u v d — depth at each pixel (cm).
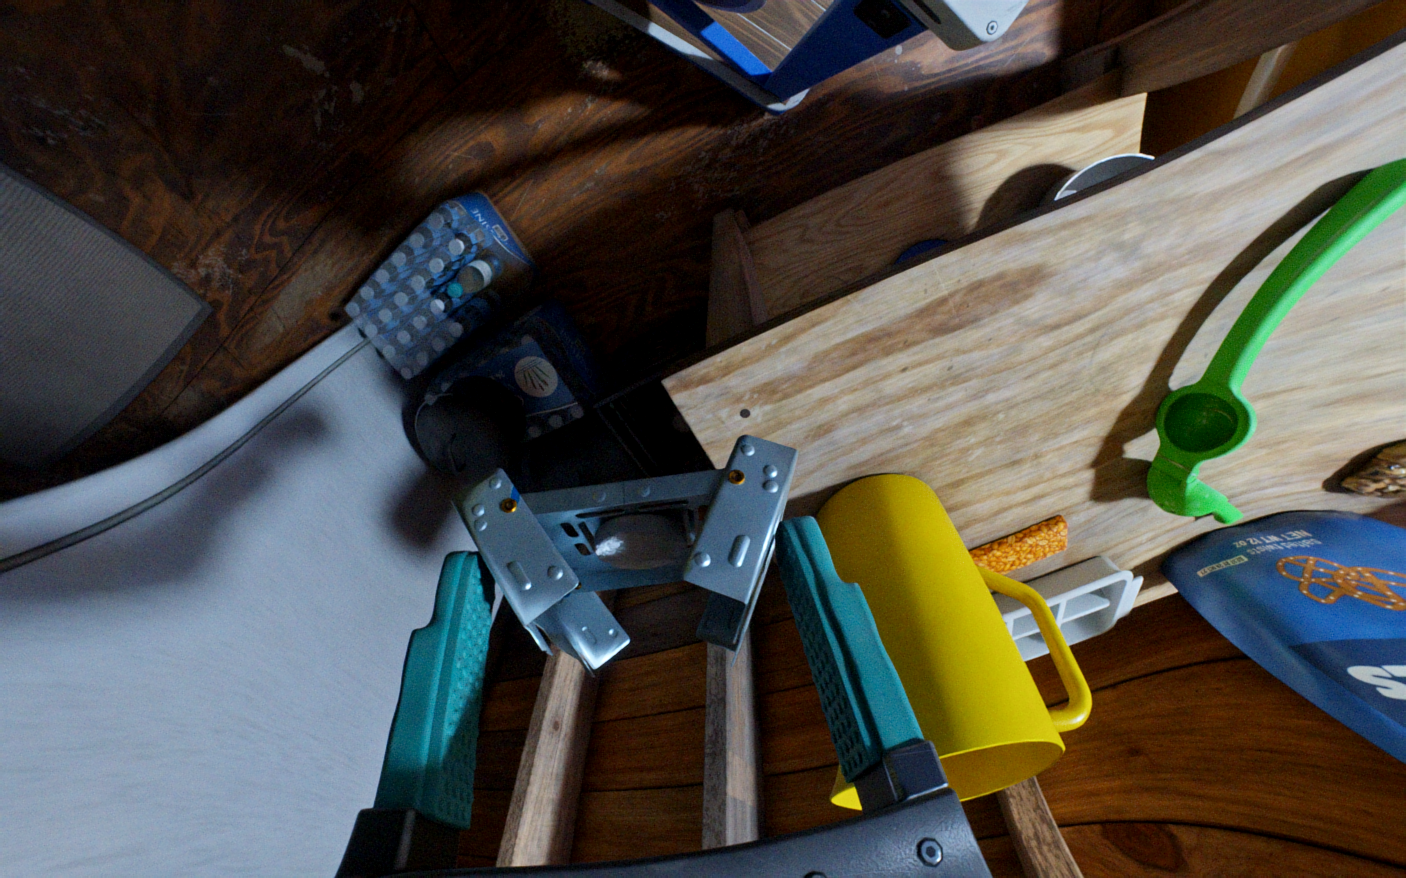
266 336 113.7
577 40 75.2
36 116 84.8
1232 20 50.9
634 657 106.7
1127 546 41.1
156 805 45.9
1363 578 32.9
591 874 6.0
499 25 72.8
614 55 77.1
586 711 95.9
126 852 44.4
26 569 44.7
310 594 68.7
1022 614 41.1
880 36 22.6
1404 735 29.9
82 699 44.5
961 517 38.5
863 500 33.9
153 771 46.2
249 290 104.9
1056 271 25.5
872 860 6.1
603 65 78.3
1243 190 21.7
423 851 7.0
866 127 83.8
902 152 86.2
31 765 42.4
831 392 31.7
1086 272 25.2
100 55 77.9
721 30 53.7
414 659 9.8
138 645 47.7
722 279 52.7
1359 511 37.2
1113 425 32.1
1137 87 61.0
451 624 10.7
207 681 51.1
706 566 11.9
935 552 28.3
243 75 77.0
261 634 58.5
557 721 87.0
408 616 86.6
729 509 12.8
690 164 90.3
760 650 91.9
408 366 98.3
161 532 52.1
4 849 41.3
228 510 60.1
